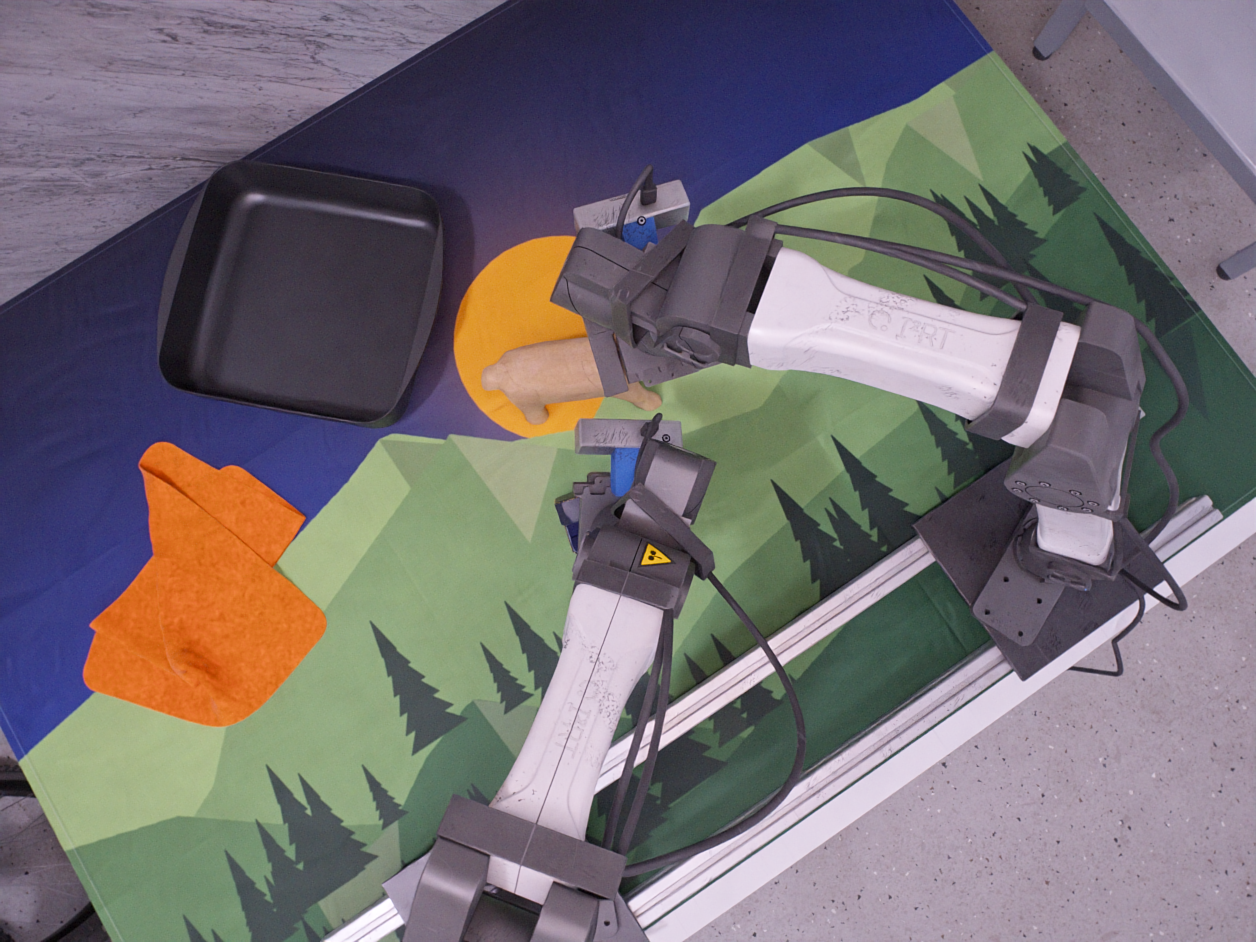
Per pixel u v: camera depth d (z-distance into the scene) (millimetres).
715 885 856
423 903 419
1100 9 1565
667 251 554
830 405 929
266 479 923
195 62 832
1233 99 1502
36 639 899
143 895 857
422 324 883
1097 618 855
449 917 419
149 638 891
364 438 929
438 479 921
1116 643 837
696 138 980
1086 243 955
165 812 870
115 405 938
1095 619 854
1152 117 1749
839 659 887
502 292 953
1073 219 960
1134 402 515
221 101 893
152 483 910
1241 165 1503
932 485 914
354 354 939
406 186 908
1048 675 885
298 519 907
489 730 879
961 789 1545
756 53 996
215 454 928
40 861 1542
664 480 609
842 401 930
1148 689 1569
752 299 517
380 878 858
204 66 842
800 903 1518
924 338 477
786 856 860
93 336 951
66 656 895
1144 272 949
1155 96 1756
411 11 939
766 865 859
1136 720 1561
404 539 911
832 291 493
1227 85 1506
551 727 478
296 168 912
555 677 501
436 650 893
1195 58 1515
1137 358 491
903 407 928
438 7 957
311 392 933
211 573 902
